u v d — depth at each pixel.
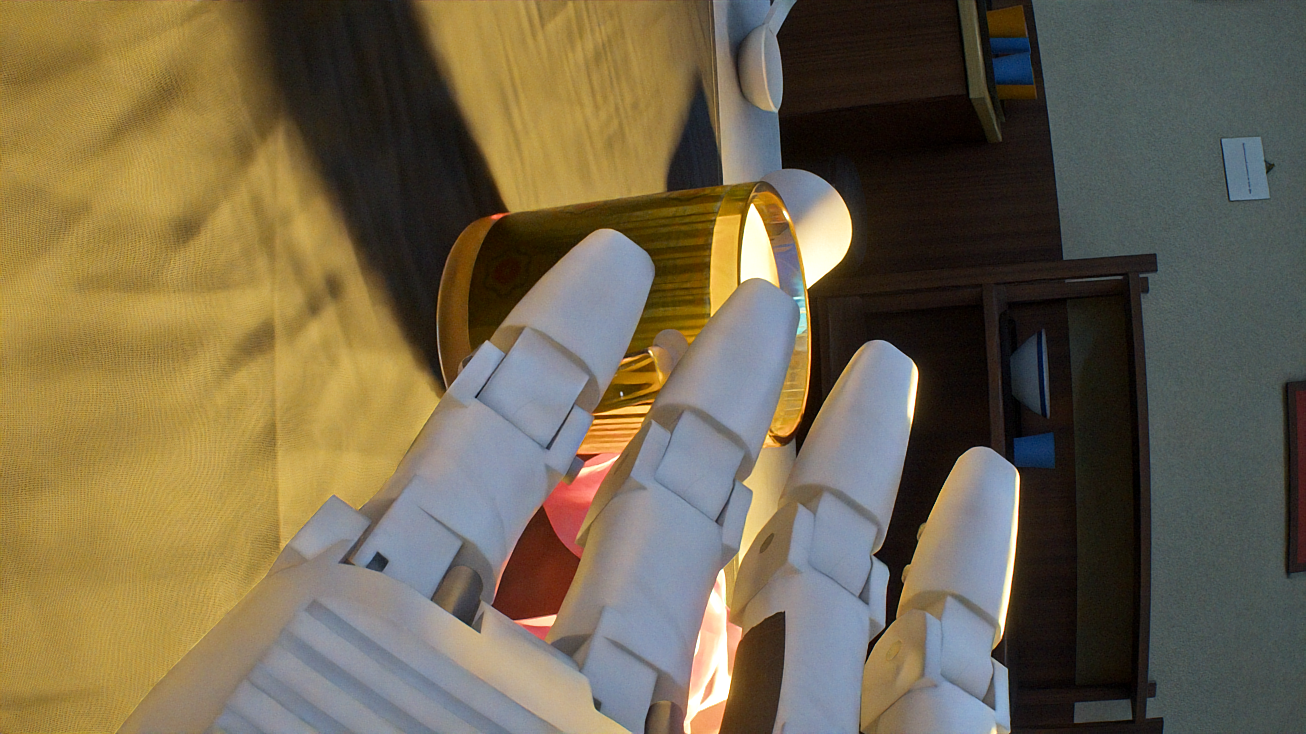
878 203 2.691
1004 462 0.155
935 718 0.116
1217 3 2.378
